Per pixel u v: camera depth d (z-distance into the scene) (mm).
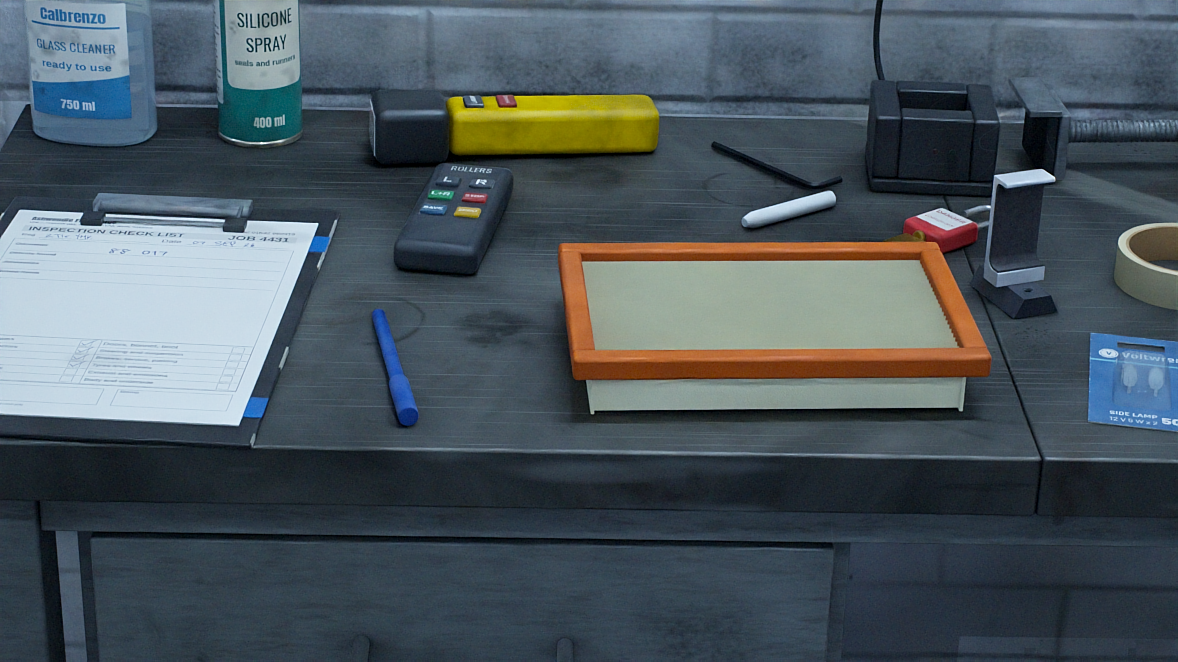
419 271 1630
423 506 1425
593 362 1423
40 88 1803
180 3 1892
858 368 1437
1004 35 1914
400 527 1488
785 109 1938
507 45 1911
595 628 1523
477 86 1926
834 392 1459
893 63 1923
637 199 1752
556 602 1514
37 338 1512
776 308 1514
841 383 1457
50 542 1519
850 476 1420
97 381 1462
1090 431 1449
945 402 1466
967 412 1467
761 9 1902
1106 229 1725
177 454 1407
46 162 1785
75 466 1409
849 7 1902
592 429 1435
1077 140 1810
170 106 1929
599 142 1816
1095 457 1420
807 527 1493
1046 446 1430
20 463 1408
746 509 1429
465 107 1799
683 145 1849
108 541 1490
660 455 1412
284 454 1408
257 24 1779
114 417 1421
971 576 2132
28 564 1490
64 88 1796
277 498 1421
